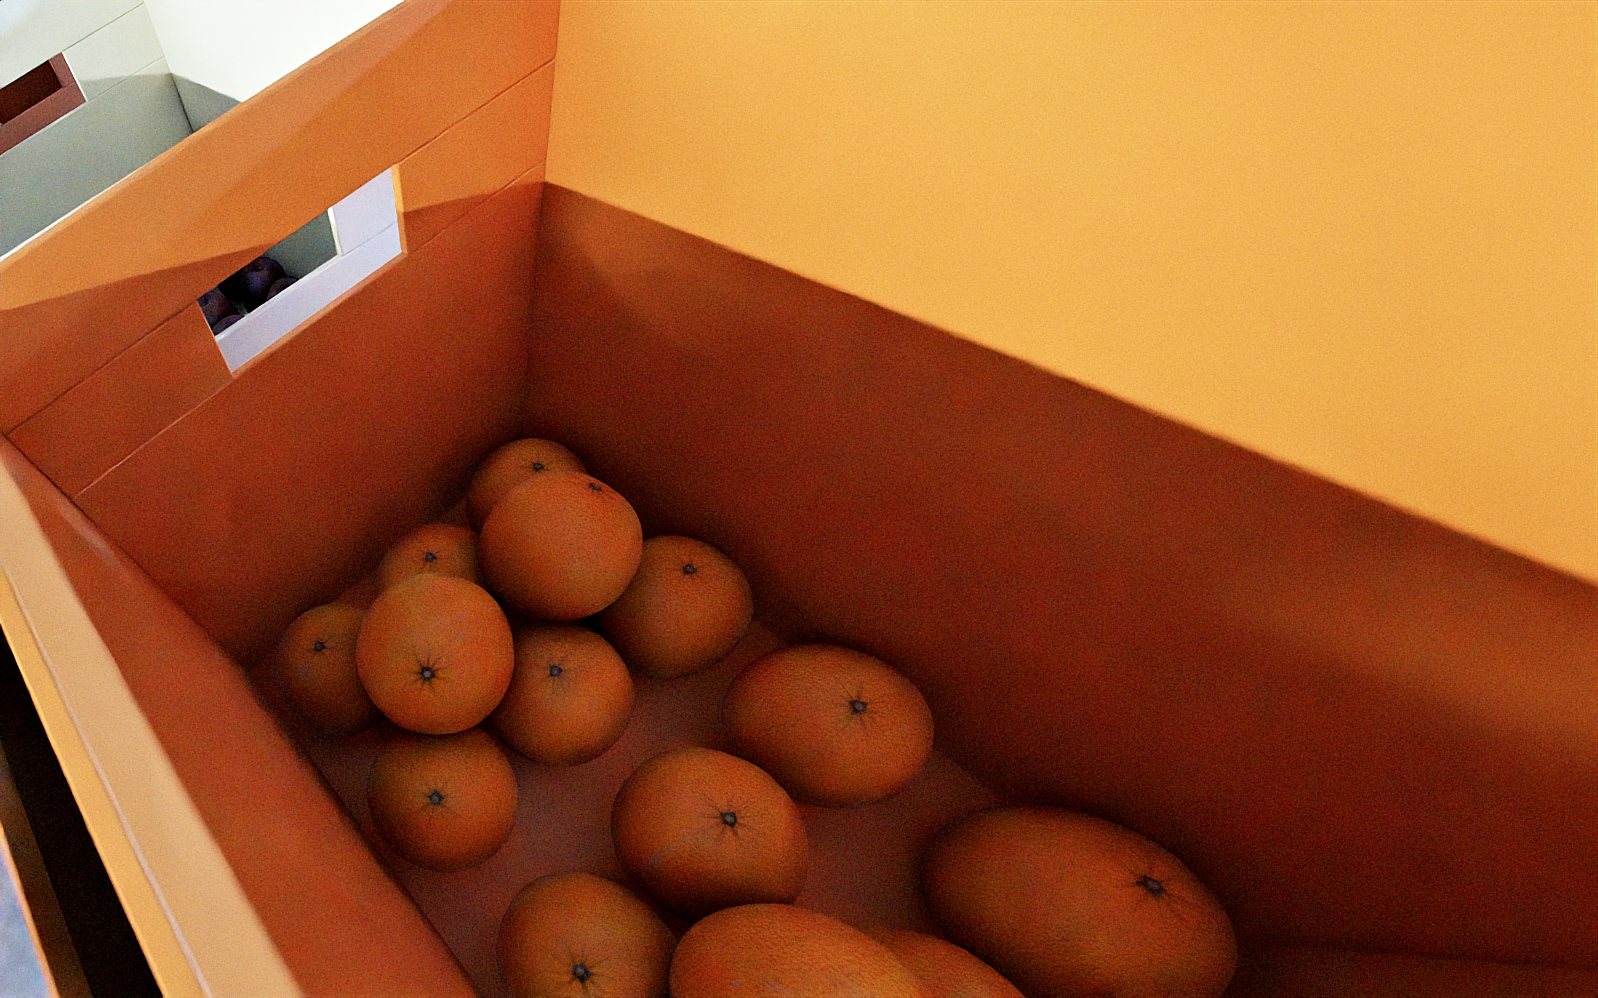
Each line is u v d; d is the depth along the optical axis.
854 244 0.171
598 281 0.256
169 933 0.064
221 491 0.256
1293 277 0.113
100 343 0.180
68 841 0.138
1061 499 0.168
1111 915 0.180
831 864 0.259
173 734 0.118
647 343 0.256
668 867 0.226
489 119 0.208
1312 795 0.162
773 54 0.157
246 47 0.364
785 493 0.247
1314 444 0.123
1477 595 0.118
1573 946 0.137
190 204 0.168
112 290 0.171
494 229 0.246
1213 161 0.112
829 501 0.232
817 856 0.261
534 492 0.260
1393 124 0.095
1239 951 0.202
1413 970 0.162
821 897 0.254
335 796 0.310
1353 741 0.148
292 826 0.158
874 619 0.250
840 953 0.165
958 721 0.247
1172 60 0.108
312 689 0.294
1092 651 0.187
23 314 0.161
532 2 0.186
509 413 0.359
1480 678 0.124
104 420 0.199
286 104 0.164
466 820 0.246
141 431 0.211
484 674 0.234
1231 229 0.115
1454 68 0.088
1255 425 0.129
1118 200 0.125
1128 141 0.119
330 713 0.296
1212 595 0.153
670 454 0.288
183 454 0.230
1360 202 0.102
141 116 0.490
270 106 0.162
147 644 0.157
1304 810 0.165
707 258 0.210
